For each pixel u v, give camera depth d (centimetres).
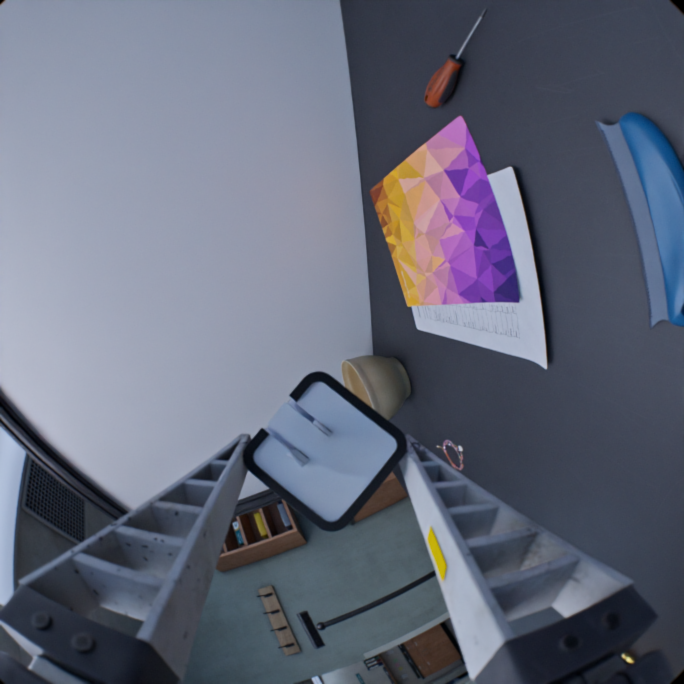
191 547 6.1
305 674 125.2
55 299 43.7
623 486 23.6
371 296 73.2
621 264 19.6
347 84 44.4
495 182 29.5
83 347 51.2
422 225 45.1
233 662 130.3
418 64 29.8
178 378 65.2
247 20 31.7
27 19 13.6
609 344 23.2
